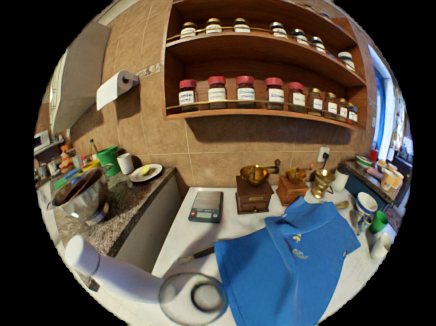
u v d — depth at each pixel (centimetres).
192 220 34.4
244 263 20.0
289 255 16.9
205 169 51.3
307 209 32.9
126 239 17.3
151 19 18.7
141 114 42.0
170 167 50.6
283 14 13.7
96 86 29.2
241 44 21.7
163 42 17.6
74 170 29.7
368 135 33.9
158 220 34.9
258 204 36.2
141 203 26.5
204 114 26.7
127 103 39.5
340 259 10.1
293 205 34.6
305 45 15.3
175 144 47.3
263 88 35.5
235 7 14.9
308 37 20.6
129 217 20.6
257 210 34.2
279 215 34.5
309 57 19.7
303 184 36.8
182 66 32.1
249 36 17.3
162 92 24.4
